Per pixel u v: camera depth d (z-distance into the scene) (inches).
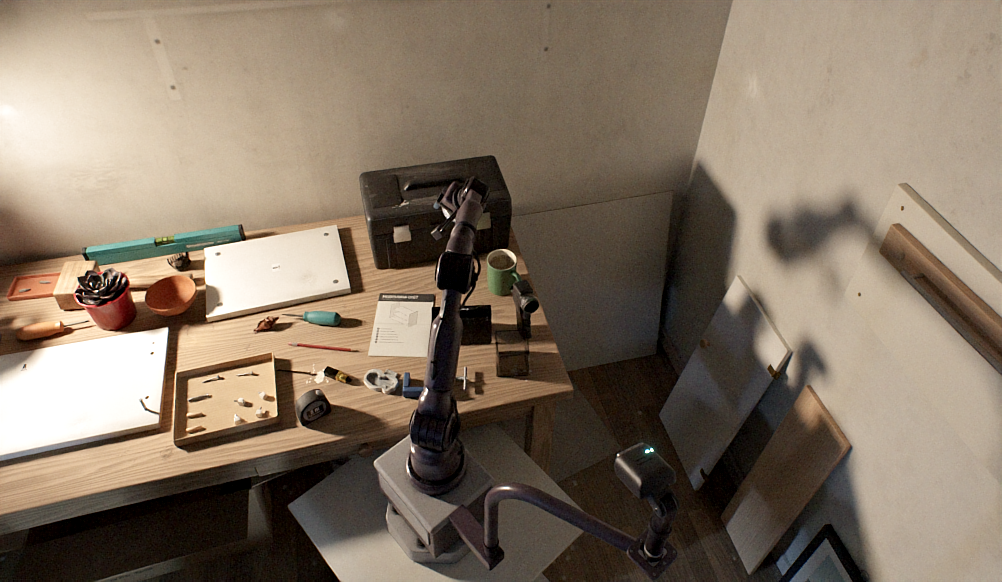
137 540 76.29
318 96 75.28
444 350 54.11
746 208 83.53
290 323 73.46
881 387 66.38
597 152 89.17
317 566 87.63
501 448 70.37
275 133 76.82
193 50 69.33
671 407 99.98
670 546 45.32
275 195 81.75
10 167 72.68
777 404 83.67
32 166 73.08
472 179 63.42
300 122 76.68
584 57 80.07
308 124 77.05
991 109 51.67
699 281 97.68
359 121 78.26
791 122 73.15
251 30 69.38
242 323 73.37
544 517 65.59
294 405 66.62
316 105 75.87
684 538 90.80
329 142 79.03
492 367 69.95
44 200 75.68
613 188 93.71
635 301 104.65
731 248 88.14
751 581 87.41
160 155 75.39
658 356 110.65
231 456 62.96
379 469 60.89
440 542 59.39
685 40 82.00
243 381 68.22
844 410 72.04
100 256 77.88
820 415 74.77
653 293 104.72
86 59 67.70
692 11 79.85
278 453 63.27
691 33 81.62
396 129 79.99
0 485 61.13
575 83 81.93
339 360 70.27
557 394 68.07
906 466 65.02
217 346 71.28
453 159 84.44
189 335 72.19
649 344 109.63
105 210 77.99
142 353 69.65
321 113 76.59
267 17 68.96
